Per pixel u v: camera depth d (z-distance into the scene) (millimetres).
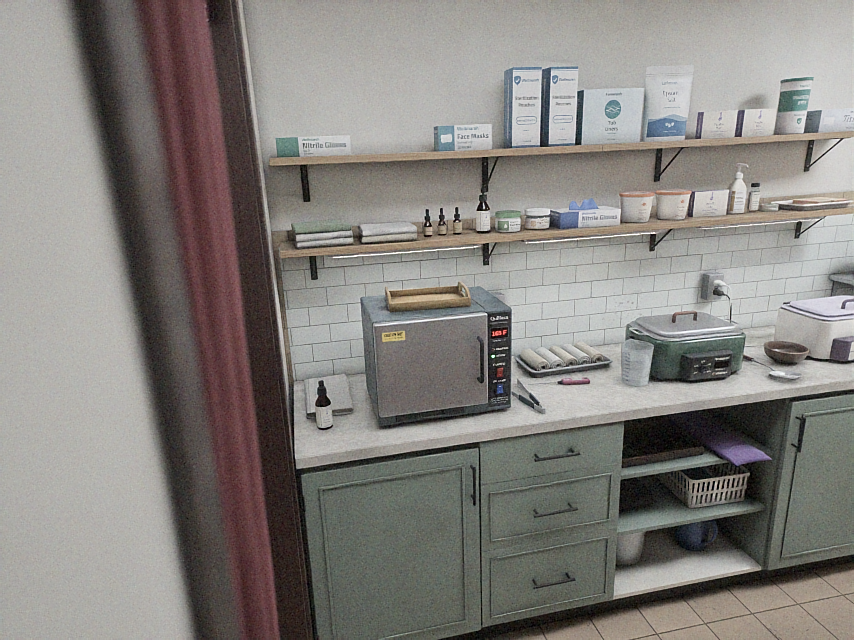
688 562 2351
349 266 2206
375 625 1957
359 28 1994
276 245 2124
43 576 202
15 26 226
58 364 228
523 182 2278
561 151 2044
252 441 717
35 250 219
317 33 1969
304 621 1847
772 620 2218
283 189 2082
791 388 2069
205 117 603
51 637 204
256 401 1609
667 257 2510
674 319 2229
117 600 267
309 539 1808
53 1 267
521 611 2082
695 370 2107
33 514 199
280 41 1951
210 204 538
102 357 276
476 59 2109
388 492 1826
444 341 1798
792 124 2296
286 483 1700
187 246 452
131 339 323
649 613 2259
